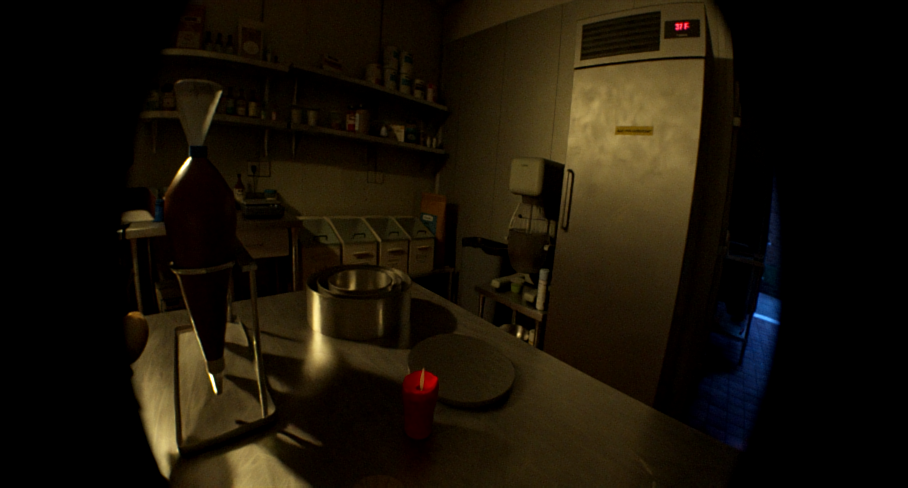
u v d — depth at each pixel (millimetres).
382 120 2975
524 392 503
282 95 2303
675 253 1294
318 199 2664
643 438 411
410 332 661
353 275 774
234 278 2136
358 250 2432
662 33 1245
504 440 400
